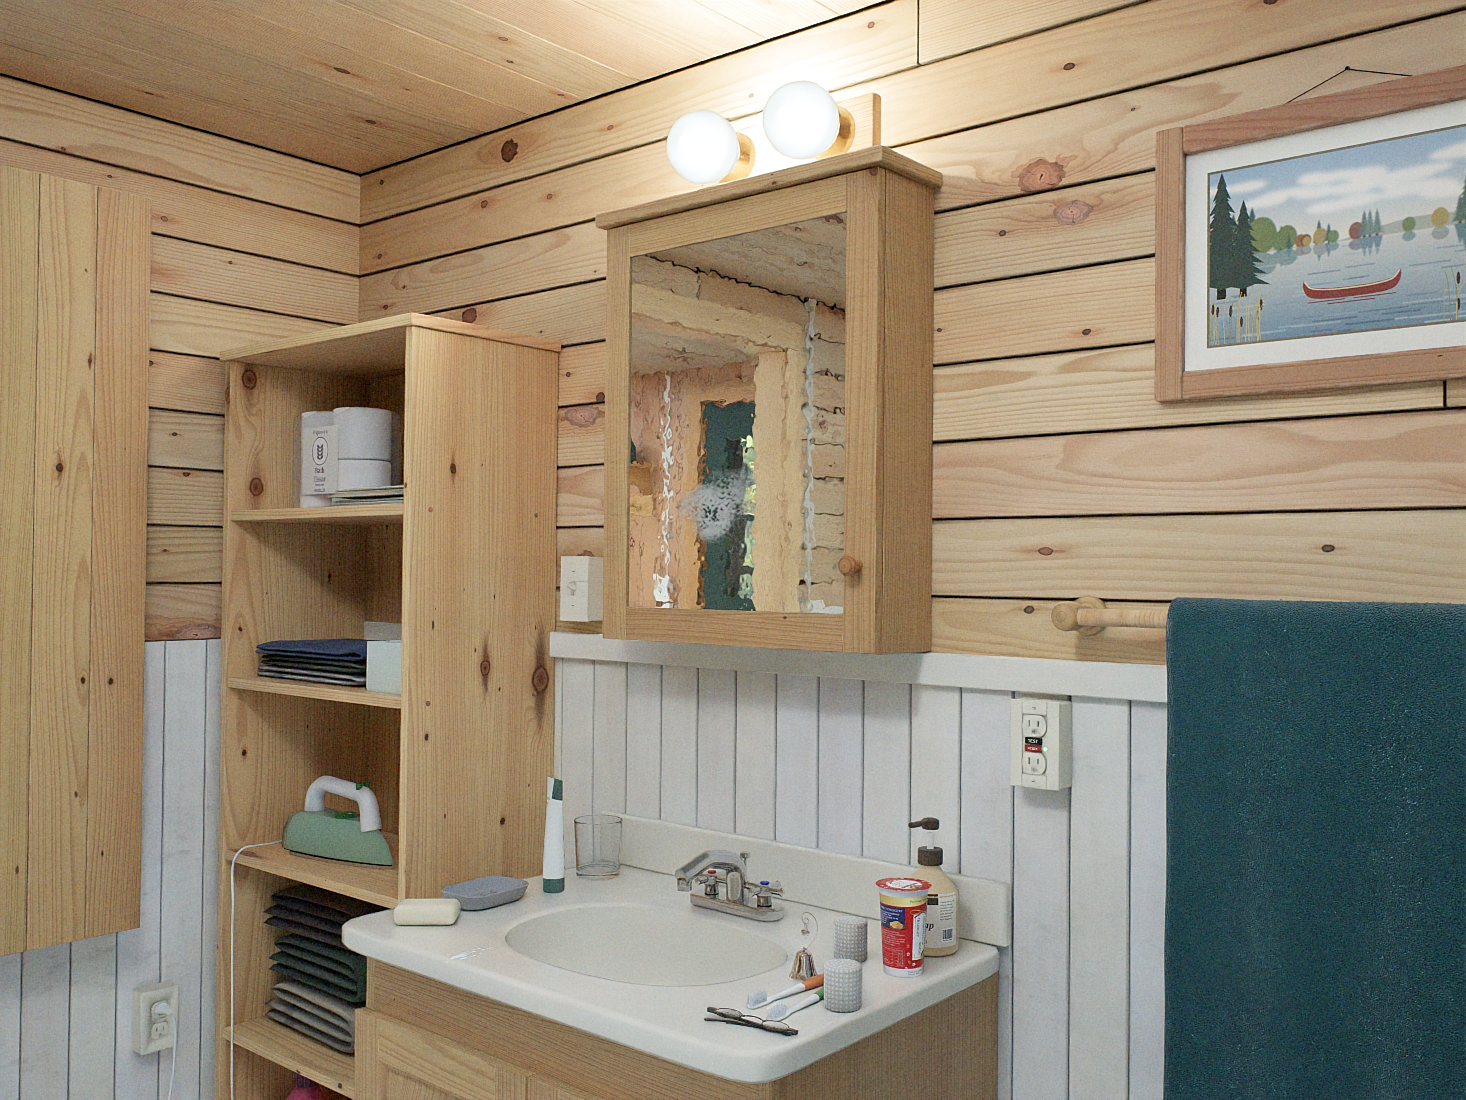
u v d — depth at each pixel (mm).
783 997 1513
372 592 2688
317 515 2275
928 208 1824
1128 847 1639
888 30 1894
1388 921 1352
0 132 2214
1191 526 1592
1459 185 1400
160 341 2428
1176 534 1604
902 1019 1532
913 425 1792
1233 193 1557
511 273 2435
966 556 1795
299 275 2651
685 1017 1445
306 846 2394
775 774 2009
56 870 2160
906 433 1778
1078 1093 1674
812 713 1962
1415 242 1427
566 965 1898
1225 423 1586
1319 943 1395
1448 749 1318
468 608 2184
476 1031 1682
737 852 2024
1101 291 1673
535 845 2297
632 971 1912
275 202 2610
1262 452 1539
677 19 1972
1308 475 1504
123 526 2248
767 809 2015
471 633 2189
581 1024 1483
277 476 2547
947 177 1825
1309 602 1431
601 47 2080
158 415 2424
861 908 1871
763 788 2021
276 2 1926
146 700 2406
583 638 2267
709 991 1535
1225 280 1561
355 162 2683
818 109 1818
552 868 1993
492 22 1989
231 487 2472
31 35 2055
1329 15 1498
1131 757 1637
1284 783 1417
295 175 2645
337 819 2386
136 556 2265
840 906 1895
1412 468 1434
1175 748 1497
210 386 2503
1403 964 1338
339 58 2135
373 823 2337
